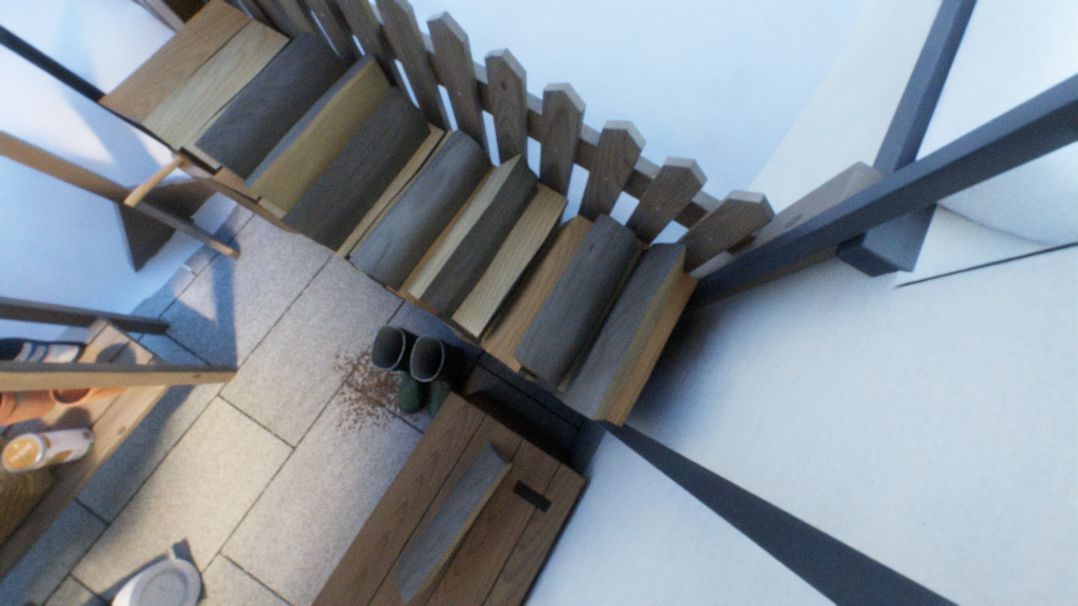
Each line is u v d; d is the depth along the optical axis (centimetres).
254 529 113.5
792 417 36.4
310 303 131.1
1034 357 21.3
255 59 68.4
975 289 26.7
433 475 79.5
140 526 112.0
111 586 108.0
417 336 107.5
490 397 125.4
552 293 54.4
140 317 119.2
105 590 107.7
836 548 17.4
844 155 58.1
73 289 118.9
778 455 35.3
